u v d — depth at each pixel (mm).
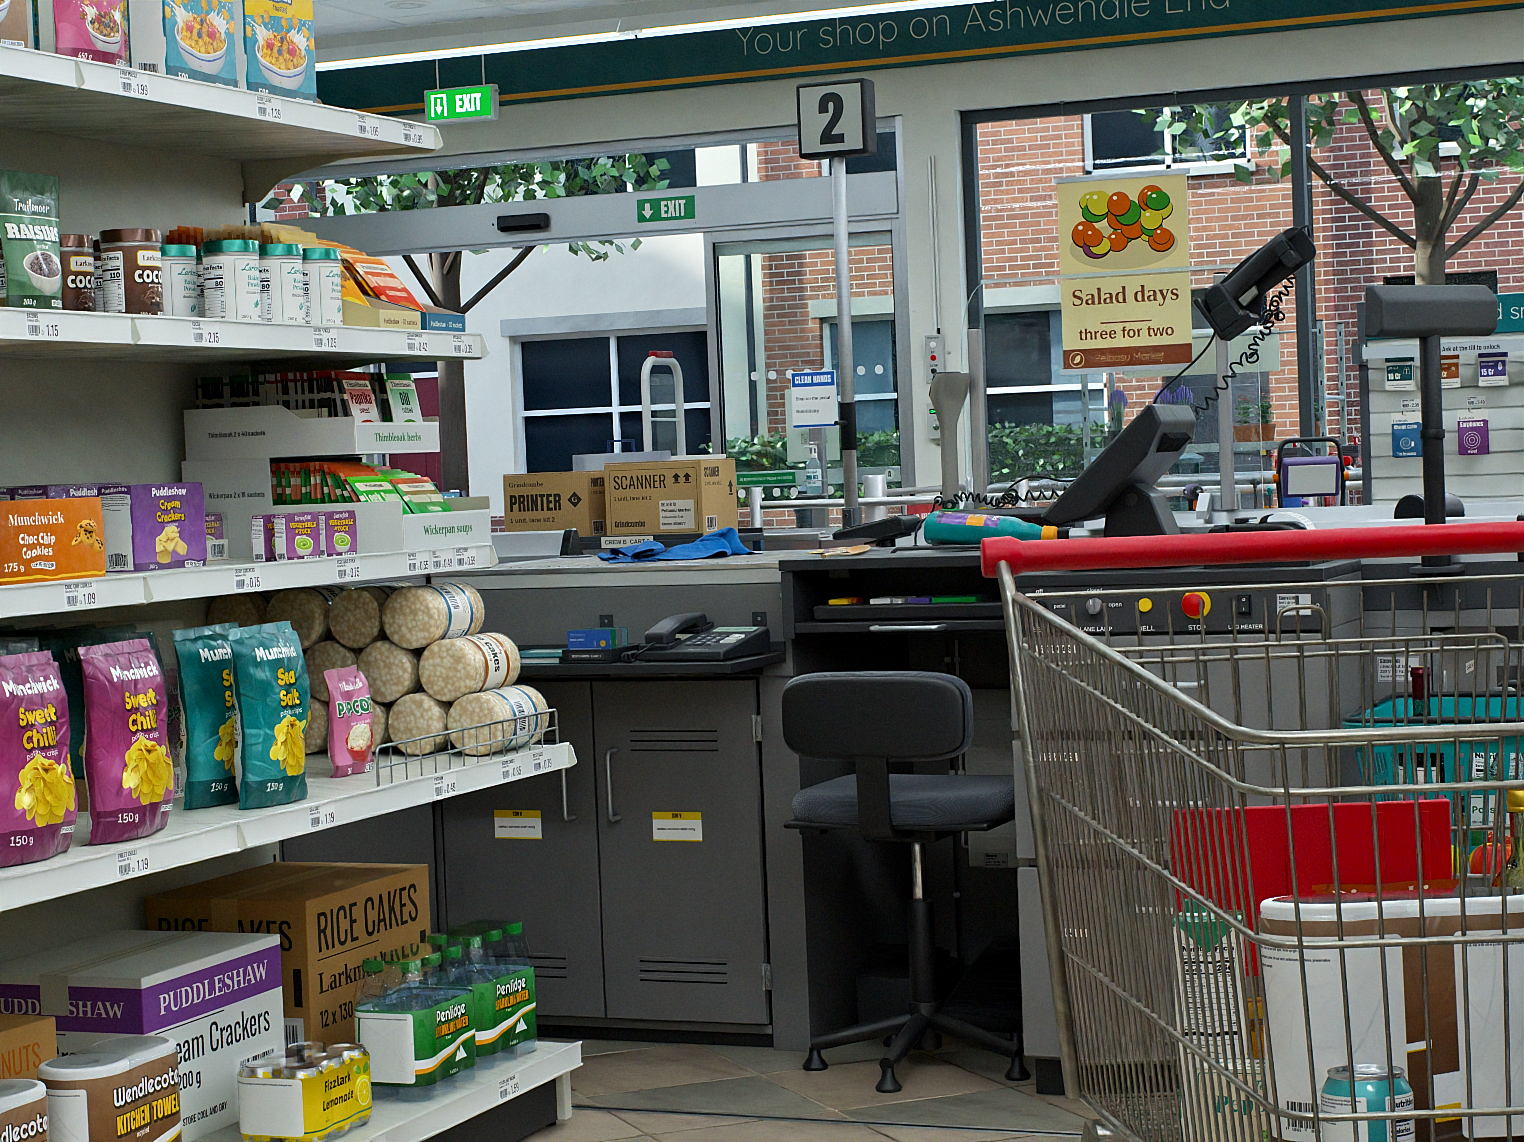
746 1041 5411
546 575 5491
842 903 5506
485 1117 4575
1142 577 4728
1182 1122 2472
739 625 5337
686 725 5378
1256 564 4773
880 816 4944
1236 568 4727
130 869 3630
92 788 3685
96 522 3848
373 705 4712
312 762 4653
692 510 8085
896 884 5787
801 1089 5024
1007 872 5828
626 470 8157
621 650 5208
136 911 4621
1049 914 2775
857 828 5014
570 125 13754
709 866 5375
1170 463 5027
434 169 14585
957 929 5860
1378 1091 2061
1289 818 1909
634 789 5426
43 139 4439
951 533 5493
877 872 5687
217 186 4884
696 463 8073
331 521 4436
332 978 4566
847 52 13180
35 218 3793
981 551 2856
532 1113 4726
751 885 5344
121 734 3707
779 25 13301
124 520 4093
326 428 4623
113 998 4105
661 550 5662
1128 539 2851
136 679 3749
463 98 13292
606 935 5465
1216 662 4692
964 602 5144
